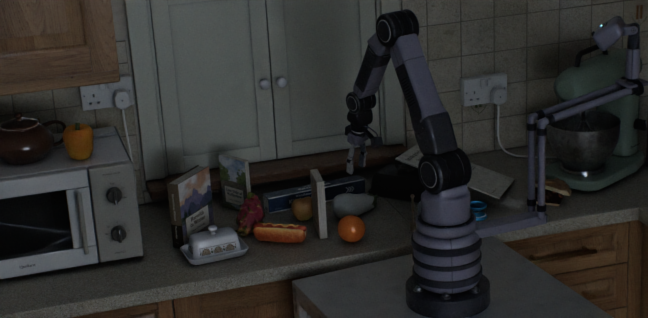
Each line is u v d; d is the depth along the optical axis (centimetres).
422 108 291.6
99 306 319.2
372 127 393.9
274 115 383.3
